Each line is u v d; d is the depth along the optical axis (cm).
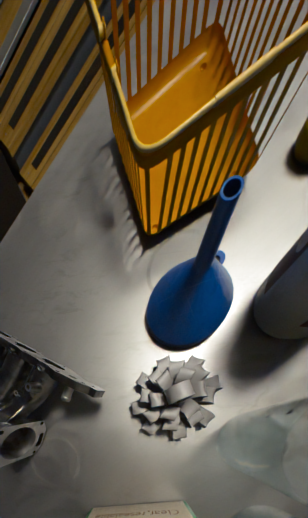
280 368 17.8
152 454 22.4
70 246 22.1
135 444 22.9
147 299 20.4
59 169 21.3
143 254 20.0
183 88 17.0
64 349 23.9
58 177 21.5
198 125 11.6
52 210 22.1
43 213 22.5
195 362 18.7
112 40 81.8
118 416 23.0
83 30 79.5
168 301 17.0
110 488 24.6
